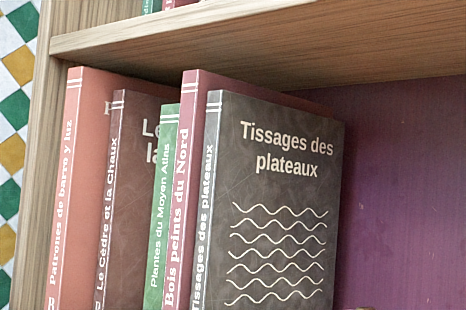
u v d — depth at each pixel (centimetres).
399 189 72.2
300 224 67.6
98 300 68.8
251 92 65.2
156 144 73.2
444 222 68.4
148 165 72.4
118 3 79.8
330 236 71.8
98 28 66.9
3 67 115.0
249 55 66.7
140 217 71.6
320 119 70.1
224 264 59.2
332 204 72.0
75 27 75.4
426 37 56.2
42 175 72.4
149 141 72.4
